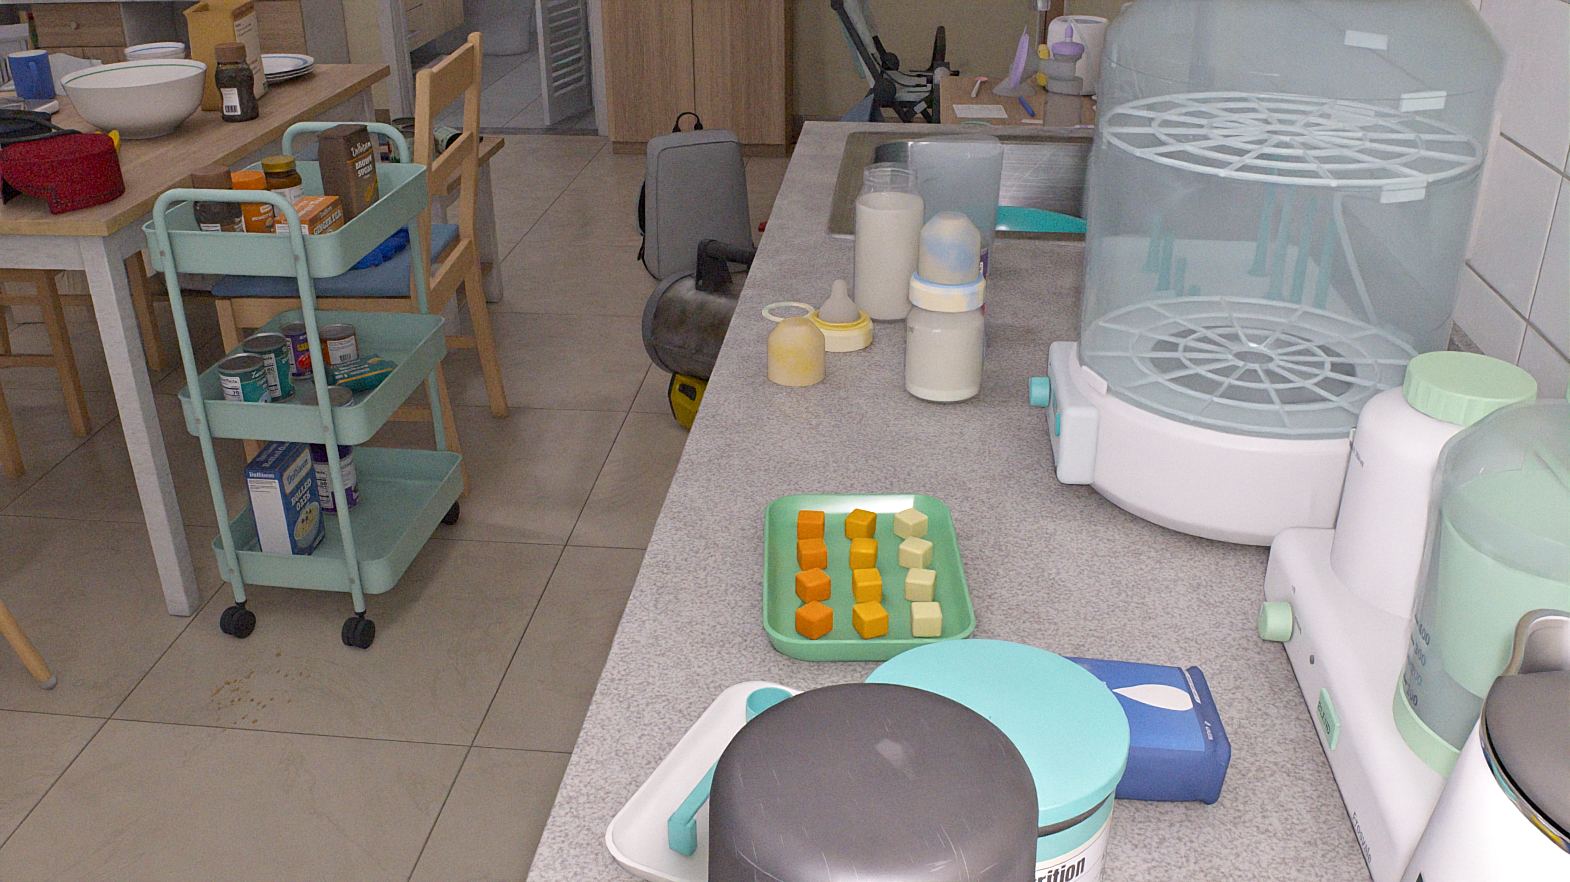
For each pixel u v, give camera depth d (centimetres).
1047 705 52.3
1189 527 86.4
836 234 144.3
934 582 80.3
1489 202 100.2
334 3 524.3
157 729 208.0
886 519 89.2
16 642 210.2
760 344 117.6
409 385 230.7
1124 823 64.0
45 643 228.7
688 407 293.2
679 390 296.7
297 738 206.4
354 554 222.1
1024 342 117.8
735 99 502.0
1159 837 63.1
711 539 88.0
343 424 212.6
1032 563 85.2
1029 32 512.2
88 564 252.0
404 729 208.5
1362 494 69.5
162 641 229.4
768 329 120.7
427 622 234.9
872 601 77.9
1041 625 79.0
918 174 183.3
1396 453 66.8
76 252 206.8
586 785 66.6
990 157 181.5
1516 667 39.5
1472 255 103.1
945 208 177.4
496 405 307.4
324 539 243.4
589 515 268.6
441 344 244.1
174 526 229.3
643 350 344.4
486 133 551.8
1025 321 122.3
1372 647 66.8
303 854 183.9
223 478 283.0
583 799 65.7
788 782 27.5
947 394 105.7
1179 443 84.2
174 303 204.7
